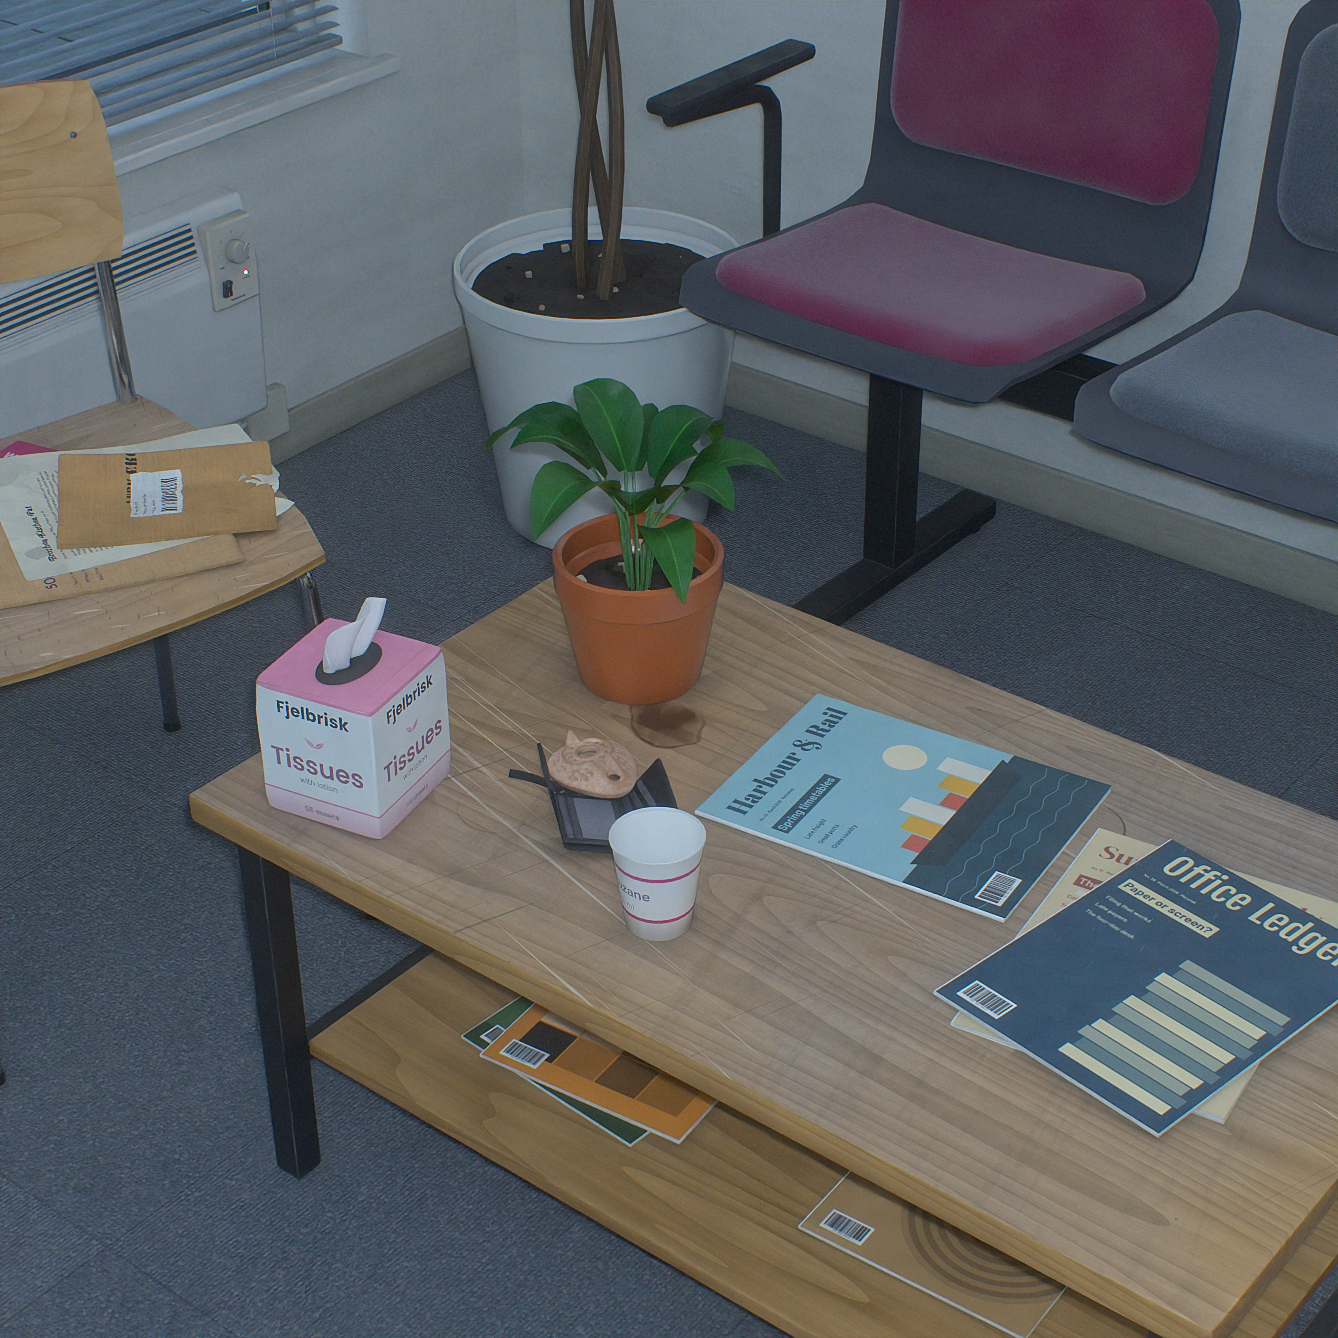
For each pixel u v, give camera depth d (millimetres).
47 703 2987
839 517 3364
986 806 2047
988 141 3024
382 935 2602
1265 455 2512
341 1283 2186
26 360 2992
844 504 3396
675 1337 2131
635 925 1903
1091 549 3285
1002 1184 1681
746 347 3595
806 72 3315
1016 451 3363
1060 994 1834
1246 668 3032
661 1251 2011
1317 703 2965
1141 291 2874
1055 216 3018
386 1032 2233
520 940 1909
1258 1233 1640
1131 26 2851
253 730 2933
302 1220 2252
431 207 3598
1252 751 2880
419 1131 2350
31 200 2480
